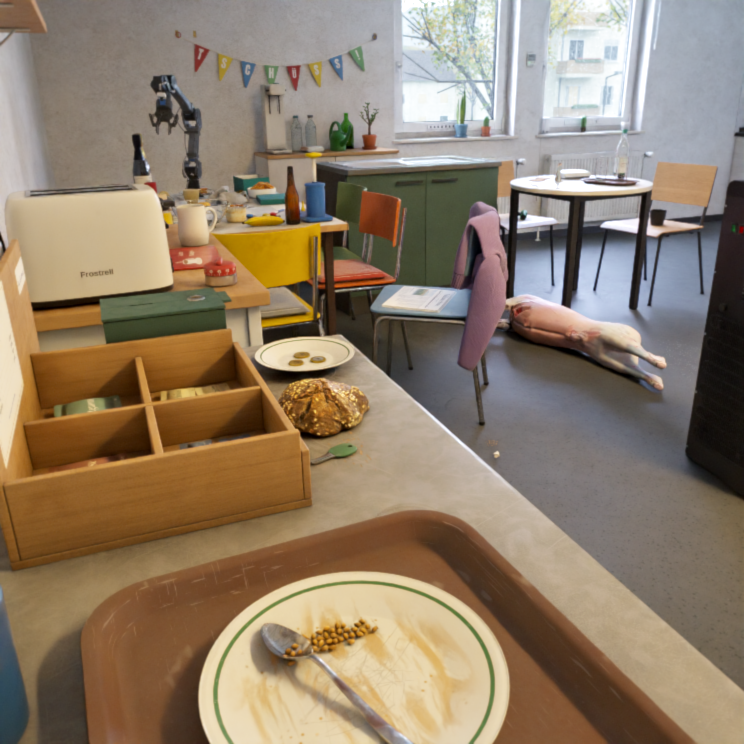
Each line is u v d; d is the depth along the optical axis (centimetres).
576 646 46.1
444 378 324.6
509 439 265.6
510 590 52.1
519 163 591.9
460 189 421.0
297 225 285.1
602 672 43.9
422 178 408.8
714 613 174.8
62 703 45.2
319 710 42.9
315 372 99.4
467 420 281.9
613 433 268.8
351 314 411.7
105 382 88.7
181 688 45.7
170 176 509.2
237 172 525.5
